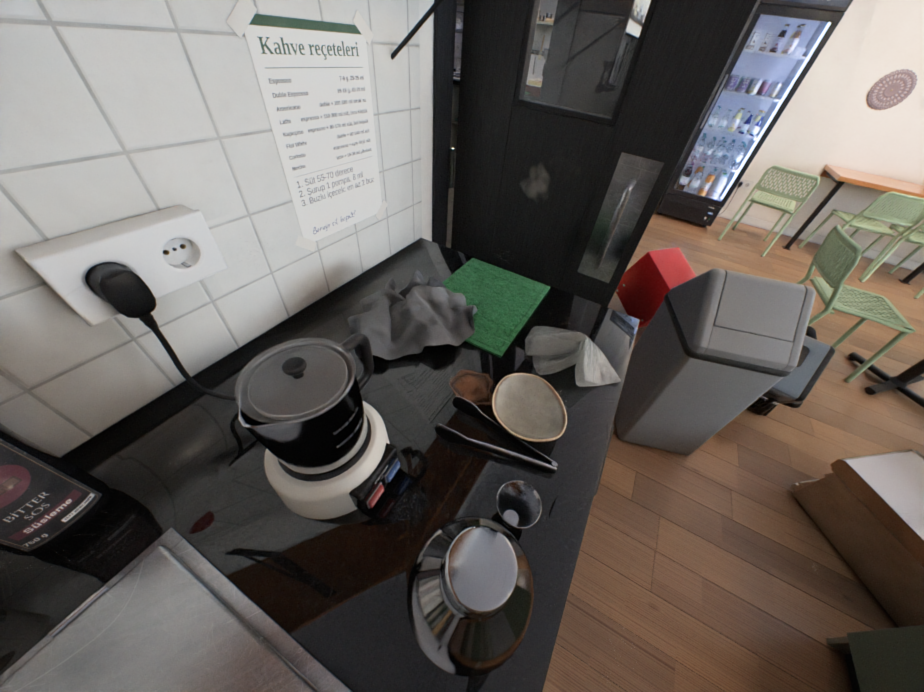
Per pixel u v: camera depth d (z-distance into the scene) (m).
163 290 0.389
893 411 1.897
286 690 0.271
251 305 0.540
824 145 3.290
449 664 0.185
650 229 3.488
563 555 0.382
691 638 1.043
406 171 0.741
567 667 0.963
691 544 1.249
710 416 1.305
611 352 0.648
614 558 1.185
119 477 0.388
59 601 0.306
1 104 0.268
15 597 0.304
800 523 1.354
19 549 0.308
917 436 1.777
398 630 0.319
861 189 3.343
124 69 0.318
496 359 0.599
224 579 0.329
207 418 0.454
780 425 1.725
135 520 0.359
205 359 0.508
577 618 1.049
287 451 0.299
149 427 0.436
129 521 0.358
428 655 0.196
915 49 2.727
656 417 1.373
